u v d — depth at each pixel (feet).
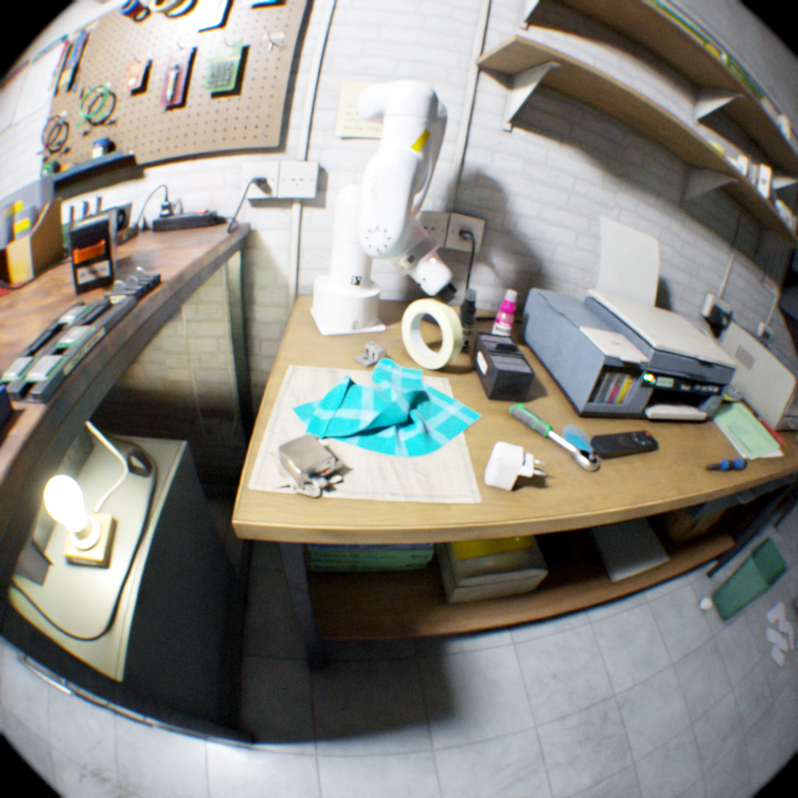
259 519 1.162
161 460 1.898
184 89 1.580
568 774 1.799
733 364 1.894
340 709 2.384
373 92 1.461
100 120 1.449
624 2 0.930
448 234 2.632
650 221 2.719
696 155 1.885
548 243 2.831
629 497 1.479
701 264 3.007
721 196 2.486
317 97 1.937
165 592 1.522
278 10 1.319
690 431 2.044
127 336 0.985
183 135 1.829
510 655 2.988
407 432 1.617
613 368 1.793
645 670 2.691
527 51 1.342
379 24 1.589
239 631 2.450
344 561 2.836
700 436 2.015
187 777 1.345
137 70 1.249
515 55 1.463
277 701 2.321
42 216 1.253
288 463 1.293
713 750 1.393
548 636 3.167
